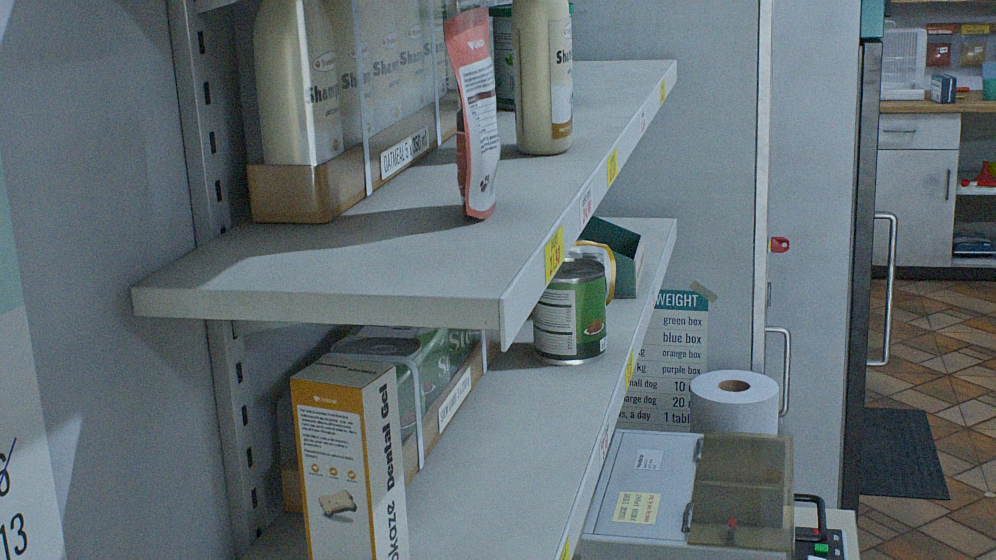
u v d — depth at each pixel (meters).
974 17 5.727
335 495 0.710
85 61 0.630
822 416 2.450
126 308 0.678
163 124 0.713
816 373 2.425
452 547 0.800
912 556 3.285
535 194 0.830
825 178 2.302
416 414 0.900
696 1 1.595
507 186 0.859
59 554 0.614
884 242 5.664
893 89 5.583
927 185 5.537
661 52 1.626
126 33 0.669
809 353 2.416
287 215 0.774
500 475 0.902
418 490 0.884
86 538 0.643
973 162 5.913
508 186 0.859
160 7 0.706
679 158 1.664
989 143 5.867
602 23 1.633
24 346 0.581
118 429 0.672
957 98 5.570
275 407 0.886
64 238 0.616
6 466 0.569
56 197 0.608
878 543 3.361
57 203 0.609
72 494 0.629
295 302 0.631
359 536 0.711
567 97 0.964
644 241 1.539
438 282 0.634
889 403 4.311
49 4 0.598
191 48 0.716
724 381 1.661
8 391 0.569
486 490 0.879
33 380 0.588
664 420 1.790
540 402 1.037
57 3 0.604
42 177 0.596
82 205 0.632
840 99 2.251
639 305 1.285
